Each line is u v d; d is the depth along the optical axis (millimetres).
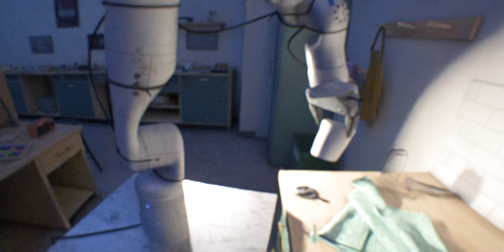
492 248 516
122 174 2174
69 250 453
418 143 973
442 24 772
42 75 3546
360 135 1594
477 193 643
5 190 1327
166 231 475
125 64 287
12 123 1498
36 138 1353
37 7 3166
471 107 694
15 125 1505
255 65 2724
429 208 659
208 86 3018
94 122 3392
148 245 491
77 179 1763
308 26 418
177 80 3007
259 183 2144
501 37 609
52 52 3453
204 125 3302
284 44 1949
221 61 3415
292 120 2226
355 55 1732
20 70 3164
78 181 1772
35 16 3226
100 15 3199
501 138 590
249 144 2908
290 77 2061
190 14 3157
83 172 1725
